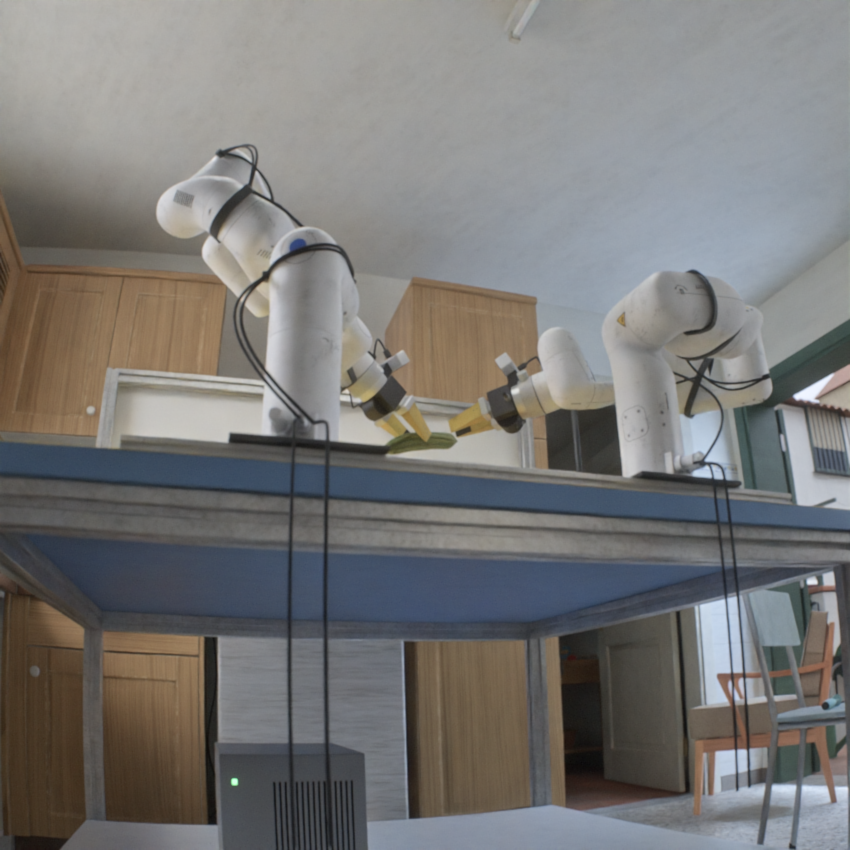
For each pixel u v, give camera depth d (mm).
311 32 1933
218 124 2292
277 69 2073
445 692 2486
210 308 2706
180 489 710
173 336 2625
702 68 2099
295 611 1724
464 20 1932
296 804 1167
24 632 1938
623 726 4099
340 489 765
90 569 1149
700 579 1433
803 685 2709
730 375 1253
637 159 2599
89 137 2225
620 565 1247
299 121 2334
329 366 849
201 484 710
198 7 1762
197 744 2051
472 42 2026
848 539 1064
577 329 3716
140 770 1965
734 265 3321
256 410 2072
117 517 678
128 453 688
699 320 1009
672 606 1515
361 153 2536
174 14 1771
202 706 2088
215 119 2264
